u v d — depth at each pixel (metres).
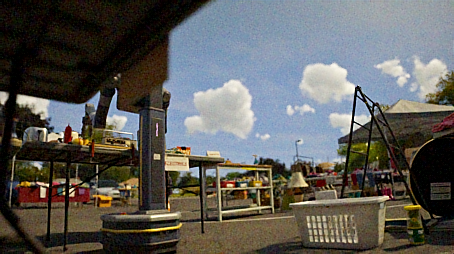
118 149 2.134
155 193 1.663
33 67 0.677
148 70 0.640
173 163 2.466
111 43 0.644
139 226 1.516
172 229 1.615
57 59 0.650
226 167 4.039
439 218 2.169
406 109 8.072
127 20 0.562
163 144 1.788
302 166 8.165
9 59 0.626
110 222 1.558
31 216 5.206
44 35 0.554
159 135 1.774
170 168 2.432
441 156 2.265
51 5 0.490
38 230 2.881
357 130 8.840
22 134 29.544
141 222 1.522
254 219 3.738
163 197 1.704
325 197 5.269
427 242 1.396
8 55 0.604
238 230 2.684
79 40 0.579
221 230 2.752
